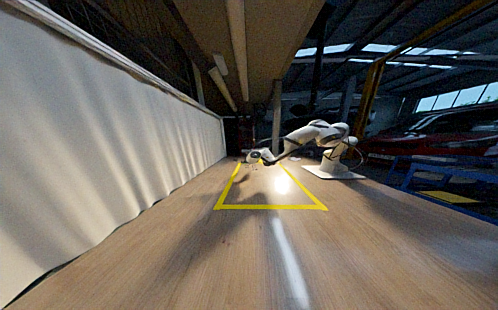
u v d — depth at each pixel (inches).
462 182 44.84
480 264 9.59
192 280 8.90
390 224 14.05
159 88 21.64
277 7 29.96
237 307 7.44
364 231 13.11
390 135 104.73
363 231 13.11
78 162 11.40
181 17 28.88
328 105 330.39
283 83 287.76
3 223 8.02
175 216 16.29
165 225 14.63
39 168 9.04
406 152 82.80
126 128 15.93
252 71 58.83
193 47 34.74
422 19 137.48
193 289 8.37
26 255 8.84
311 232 13.12
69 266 10.07
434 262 9.81
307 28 35.91
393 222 14.36
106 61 13.80
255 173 34.94
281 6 29.75
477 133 67.31
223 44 41.47
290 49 44.50
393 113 339.30
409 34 156.59
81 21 32.48
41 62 9.41
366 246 11.34
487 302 7.44
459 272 9.07
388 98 325.15
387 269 9.37
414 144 80.72
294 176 31.62
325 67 233.86
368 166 116.17
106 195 13.42
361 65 223.64
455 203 29.15
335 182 27.00
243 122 146.38
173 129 25.11
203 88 77.71
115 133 14.30
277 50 44.88
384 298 7.71
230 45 41.98
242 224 14.54
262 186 25.62
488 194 35.23
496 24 138.18
